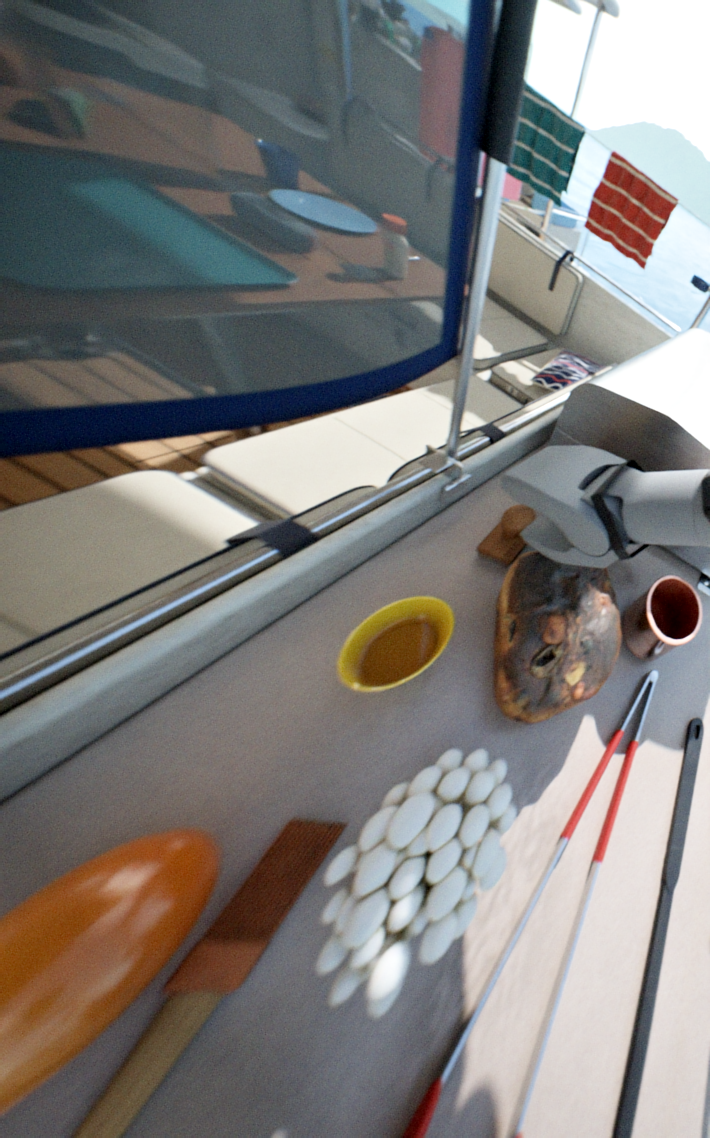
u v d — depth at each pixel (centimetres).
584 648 30.4
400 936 18.7
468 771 23.0
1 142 8.6
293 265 14.3
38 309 10.7
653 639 35.7
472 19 15.4
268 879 19.3
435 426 89.0
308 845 20.7
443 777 23.0
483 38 16.5
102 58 8.7
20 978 12.8
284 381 17.0
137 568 47.2
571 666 29.3
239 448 63.7
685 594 42.5
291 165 12.4
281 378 16.8
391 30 12.6
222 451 62.0
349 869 18.8
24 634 39.5
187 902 16.0
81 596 43.2
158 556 49.1
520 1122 18.2
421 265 19.8
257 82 10.7
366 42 12.2
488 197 21.3
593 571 36.4
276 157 12.0
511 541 39.0
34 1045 12.6
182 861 16.4
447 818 20.4
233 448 63.2
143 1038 15.5
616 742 32.0
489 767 24.6
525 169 132.5
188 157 10.6
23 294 10.3
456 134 17.6
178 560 49.8
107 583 45.0
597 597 34.4
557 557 27.3
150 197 10.6
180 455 88.1
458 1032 19.6
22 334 10.8
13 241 9.6
